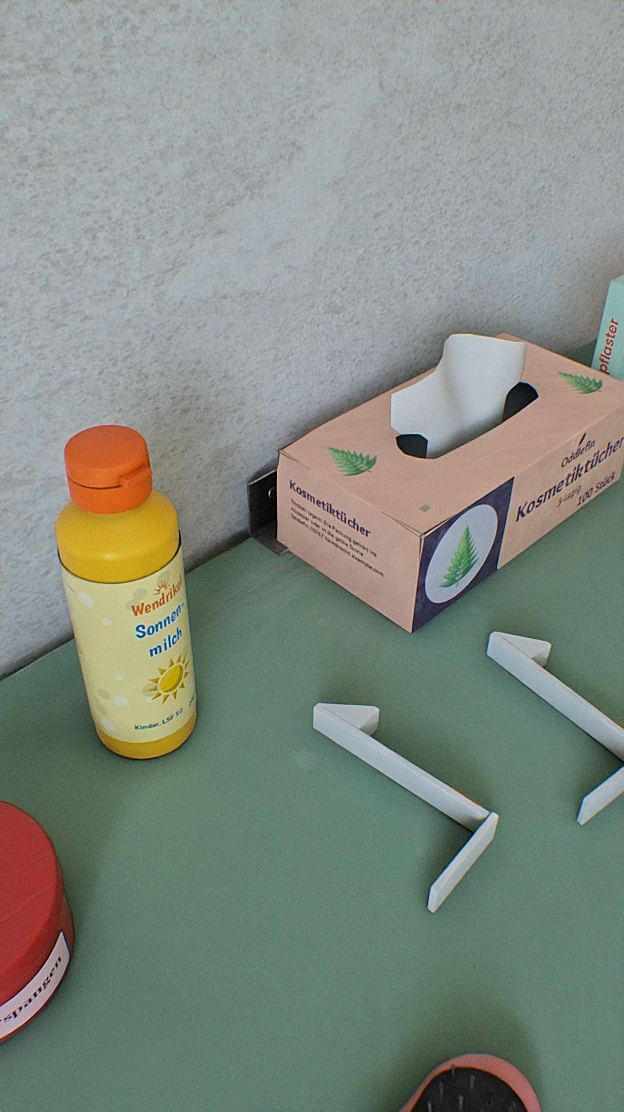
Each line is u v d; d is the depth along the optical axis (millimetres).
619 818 435
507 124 608
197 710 485
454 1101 320
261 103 460
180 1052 352
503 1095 321
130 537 377
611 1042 356
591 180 716
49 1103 337
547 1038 357
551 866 416
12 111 373
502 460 538
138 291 463
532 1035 358
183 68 419
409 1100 329
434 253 619
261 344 544
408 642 524
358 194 540
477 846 408
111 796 443
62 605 531
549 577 568
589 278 789
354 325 596
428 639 526
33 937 337
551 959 382
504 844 424
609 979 375
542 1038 357
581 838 427
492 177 624
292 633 529
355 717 461
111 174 420
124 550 375
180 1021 362
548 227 704
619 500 629
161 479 539
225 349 525
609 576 569
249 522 589
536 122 629
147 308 472
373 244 571
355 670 507
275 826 431
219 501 585
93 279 441
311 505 545
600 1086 343
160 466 533
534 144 640
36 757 460
